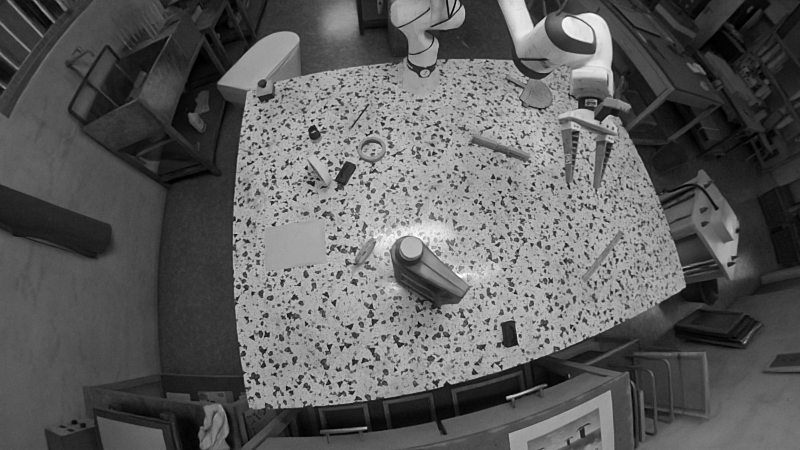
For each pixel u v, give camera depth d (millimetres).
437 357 721
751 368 626
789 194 2145
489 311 765
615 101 330
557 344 735
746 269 1599
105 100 952
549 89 1055
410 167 900
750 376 586
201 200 1605
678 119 2161
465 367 713
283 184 866
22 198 451
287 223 825
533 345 735
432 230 835
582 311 768
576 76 356
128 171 1217
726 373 744
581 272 809
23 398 327
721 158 2066
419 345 730
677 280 808
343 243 813
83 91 787
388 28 2016
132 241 1229
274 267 779
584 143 981
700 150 2044
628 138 1018
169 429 550
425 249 575
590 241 845
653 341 1401
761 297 1182
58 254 684
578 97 419
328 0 2399
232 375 1283
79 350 698
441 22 692
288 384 677
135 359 1056
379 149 918
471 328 749
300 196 854
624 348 993
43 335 522
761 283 1544
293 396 667
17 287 438
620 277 807
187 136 1586
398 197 865
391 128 948
